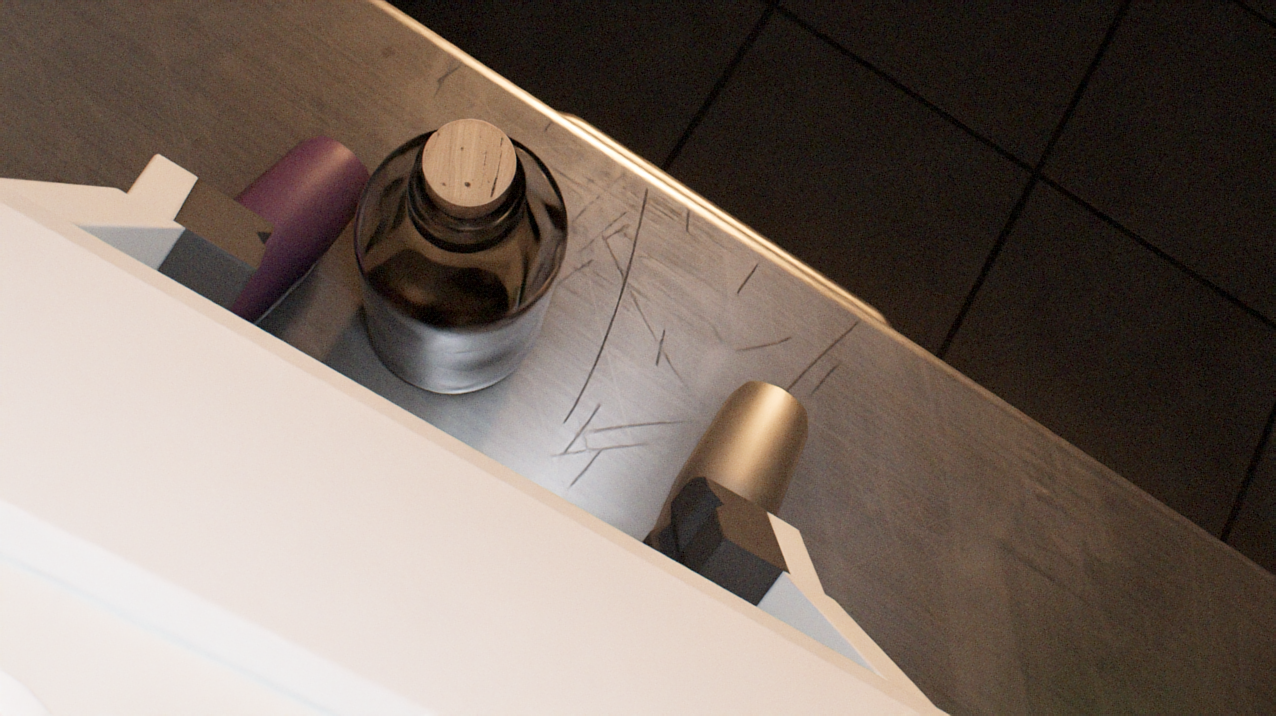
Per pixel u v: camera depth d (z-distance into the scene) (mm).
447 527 105
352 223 334
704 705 107
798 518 330
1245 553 1299
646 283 343
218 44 343
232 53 343
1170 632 339
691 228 351
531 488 120
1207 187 1430
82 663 75
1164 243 1397
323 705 84
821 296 351
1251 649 341
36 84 331
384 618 90
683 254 348
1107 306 1360
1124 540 345
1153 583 342
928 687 323
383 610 91
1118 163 1419
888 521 335
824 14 1412
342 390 113
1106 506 347
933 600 330
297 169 313
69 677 73
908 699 132
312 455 102
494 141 241
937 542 335
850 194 1347
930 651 326
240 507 91
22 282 97
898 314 1313
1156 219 1405
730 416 316
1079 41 1461
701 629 117
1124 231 1395
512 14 1342
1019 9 1461
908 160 1373
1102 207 1397
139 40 339
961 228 1358
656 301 342
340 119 342
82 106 331
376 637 88
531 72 1325
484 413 324
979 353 1316
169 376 99
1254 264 1409
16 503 78
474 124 242
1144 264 1385
